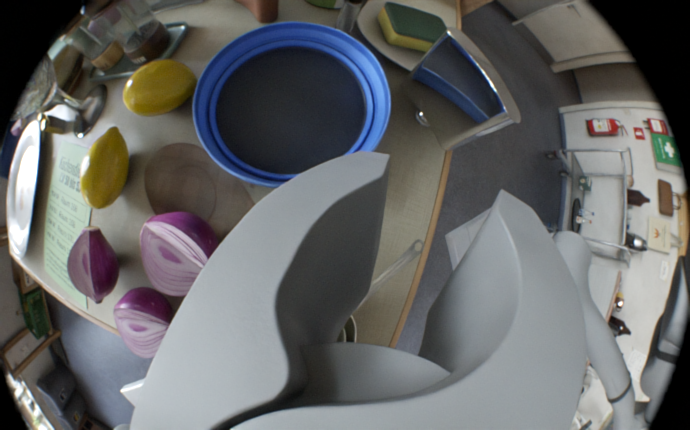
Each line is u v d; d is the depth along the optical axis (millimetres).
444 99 154
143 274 175
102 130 121
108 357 780
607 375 78
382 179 59
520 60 1008
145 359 860
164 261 138
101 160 99
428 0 164
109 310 167
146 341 143
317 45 157
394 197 222
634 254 540
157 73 93
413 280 249
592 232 1043
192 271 150
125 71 105
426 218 235
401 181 220
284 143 182
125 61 98
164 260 138
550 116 1211
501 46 939
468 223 243
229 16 128
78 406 568
